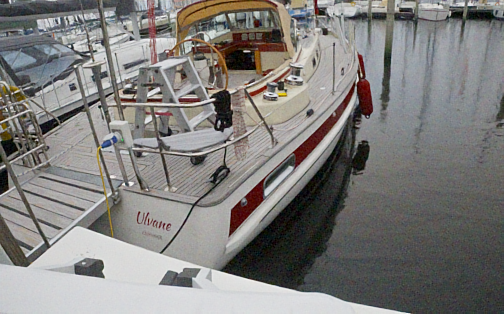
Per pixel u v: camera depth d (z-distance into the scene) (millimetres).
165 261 759
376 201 3554
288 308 99
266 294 110
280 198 2706
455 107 6060
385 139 4957
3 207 2111
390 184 3828
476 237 2836
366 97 4989
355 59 5476
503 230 2865
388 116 5821
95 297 98
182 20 4852
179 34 4845
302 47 5179
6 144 4466
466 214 3157
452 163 4124
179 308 96
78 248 813
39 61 6974
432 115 5738
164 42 8727
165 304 98
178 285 148
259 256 2970
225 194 2051
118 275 721
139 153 2644
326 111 3375
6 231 1313
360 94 5011
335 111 3705
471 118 5496
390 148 4672
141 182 2172
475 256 2627
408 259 2724
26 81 5853
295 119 3152
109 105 1985
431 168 4063
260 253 3004
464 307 2192
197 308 97
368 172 4125
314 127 3139
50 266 143
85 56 6448
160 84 2273
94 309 90
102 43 7240
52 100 5250
